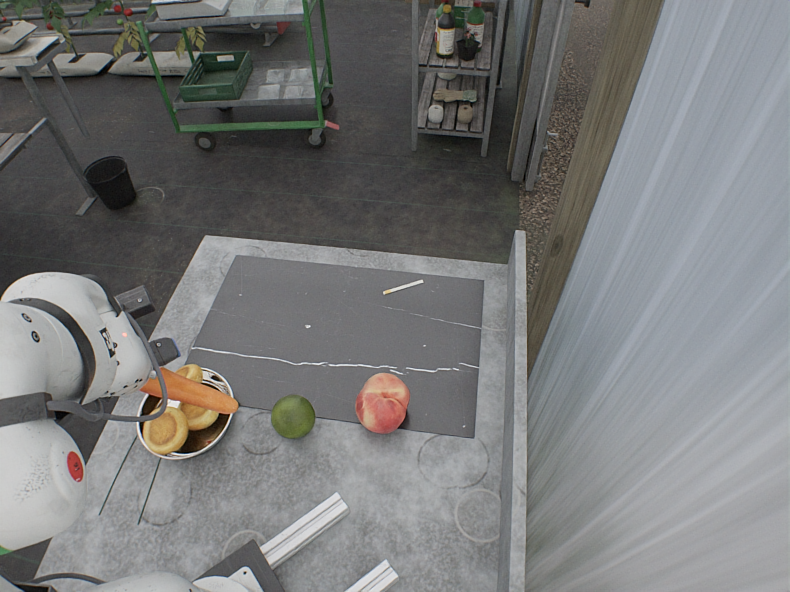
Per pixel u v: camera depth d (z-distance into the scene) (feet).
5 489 0.848
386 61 11.343
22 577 4.637
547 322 4.544
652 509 1.965
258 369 2.904
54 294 1.314
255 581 2.082
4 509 0.845
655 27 2.640
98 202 8.347
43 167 9.079
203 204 8.236
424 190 8.370
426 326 3.086
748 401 1.411
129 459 2.563
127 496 2.438
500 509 2.401
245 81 8.883
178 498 2.438
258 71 9.276
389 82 10.705
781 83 1.359
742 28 1.589
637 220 2.549
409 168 8.752
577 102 10.178
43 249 7.648
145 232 7.837
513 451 2.254
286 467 2.545
